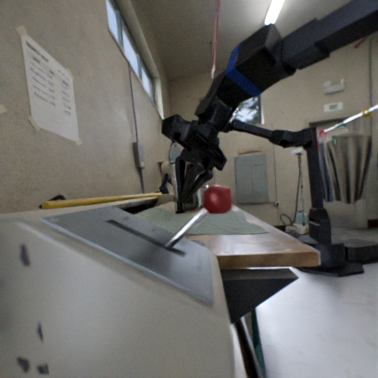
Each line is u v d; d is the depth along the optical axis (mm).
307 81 3469
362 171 2021
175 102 3901
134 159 1544
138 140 1591
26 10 635
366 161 2012
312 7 2563
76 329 157
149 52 2460
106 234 186
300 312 420
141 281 144
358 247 617
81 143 866
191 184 338
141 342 148
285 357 317
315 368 293
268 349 335
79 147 853
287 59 233
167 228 548
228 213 725
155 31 2684
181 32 2746
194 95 3825
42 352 165
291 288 517
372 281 510
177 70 3595
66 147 770
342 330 360
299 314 414
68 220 183
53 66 734
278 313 424
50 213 190
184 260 201
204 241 373
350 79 3355
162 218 686
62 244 153
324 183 2393
